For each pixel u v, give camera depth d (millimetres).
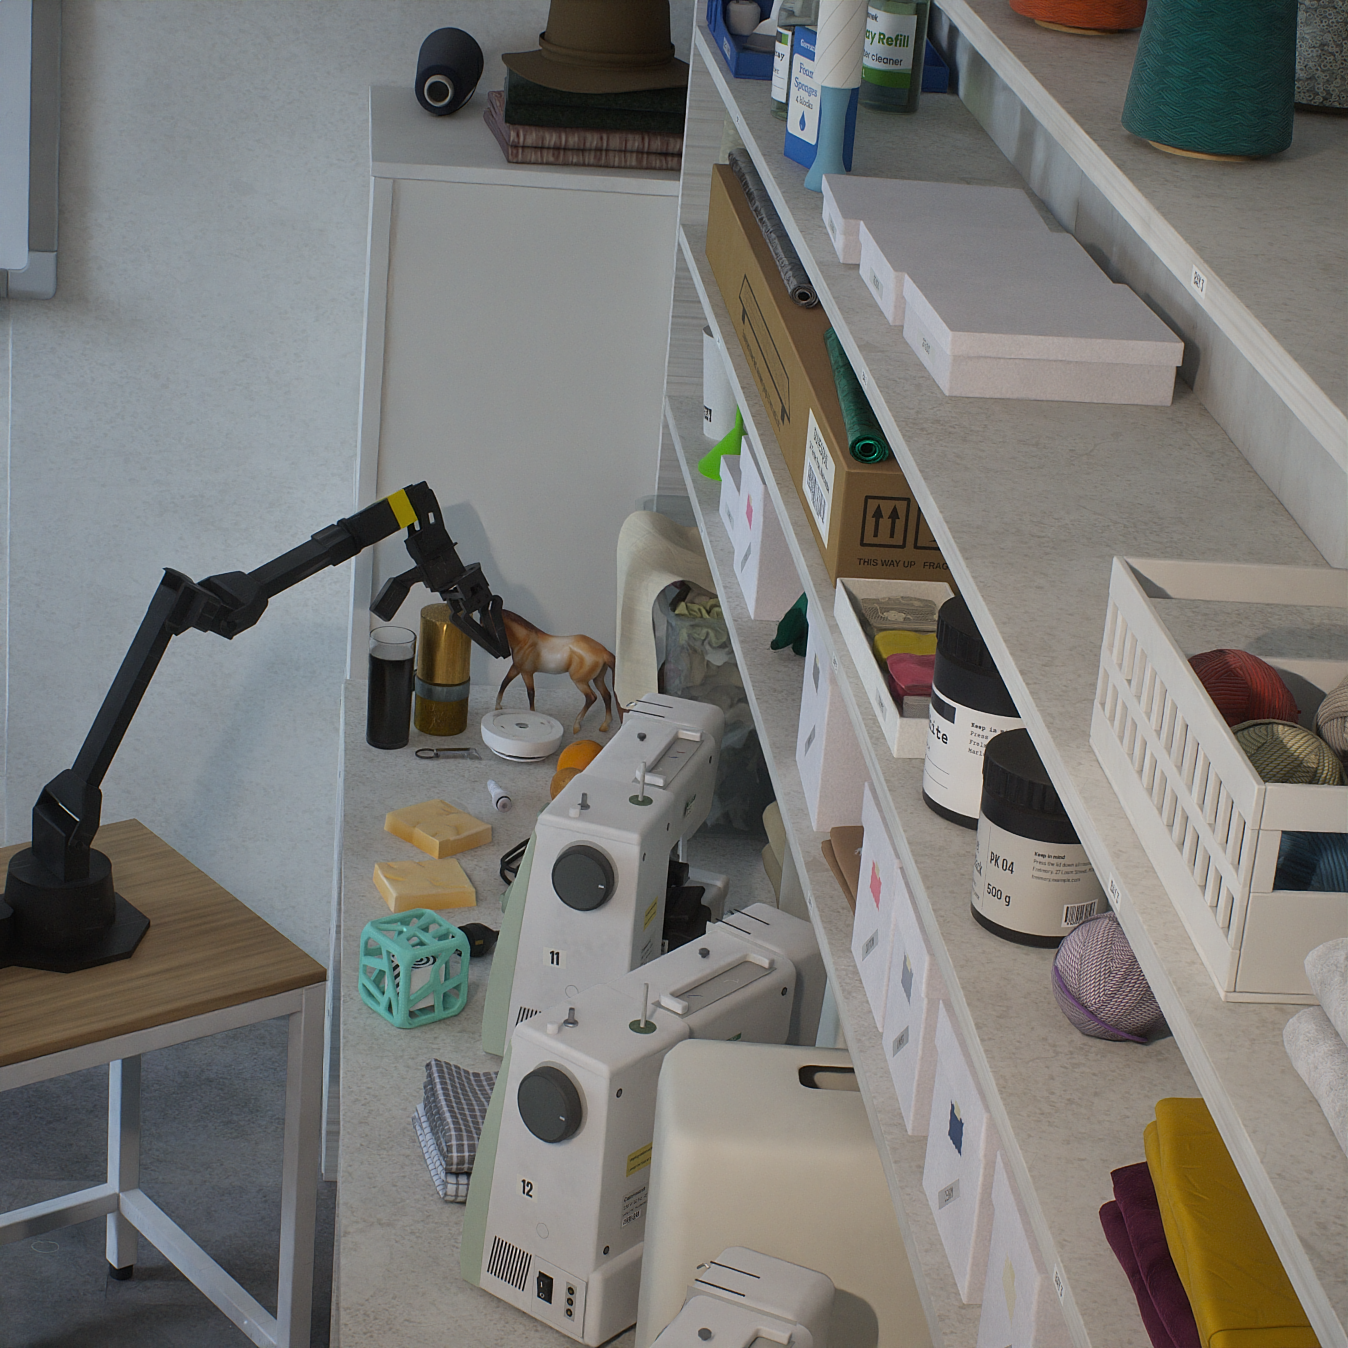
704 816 3672
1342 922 1695
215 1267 4170
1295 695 2015
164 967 3802
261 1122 4794
